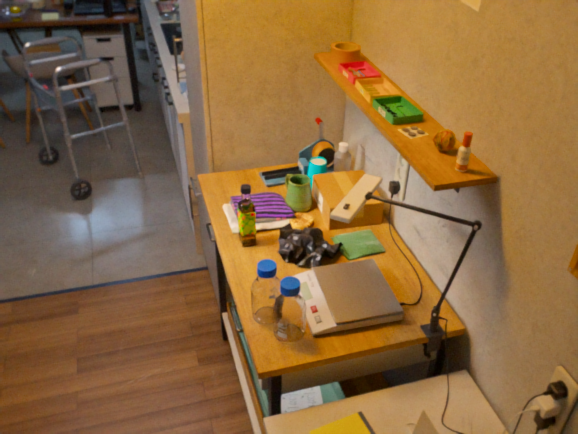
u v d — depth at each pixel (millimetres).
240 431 2263
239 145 2203
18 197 3513
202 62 1976
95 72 4278
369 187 1464
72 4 4181
